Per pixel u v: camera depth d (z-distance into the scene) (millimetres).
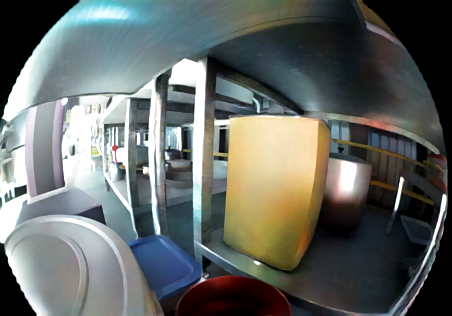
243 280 203
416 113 160
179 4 64
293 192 314
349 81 308
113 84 226
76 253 97
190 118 1268
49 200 374
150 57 158
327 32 145
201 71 362
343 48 170
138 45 120
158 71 211
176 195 800
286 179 320
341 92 417
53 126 382
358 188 467
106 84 216
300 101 690
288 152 309
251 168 372
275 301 172
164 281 217
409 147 525
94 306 56
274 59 327
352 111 591
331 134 1051
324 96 524
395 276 170
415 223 340
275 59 326
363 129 790
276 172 333
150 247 299
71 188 543
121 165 943
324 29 140
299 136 288
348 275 279
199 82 372
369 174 463
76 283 66
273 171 337
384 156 744
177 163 1286
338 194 503
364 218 579
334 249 403
